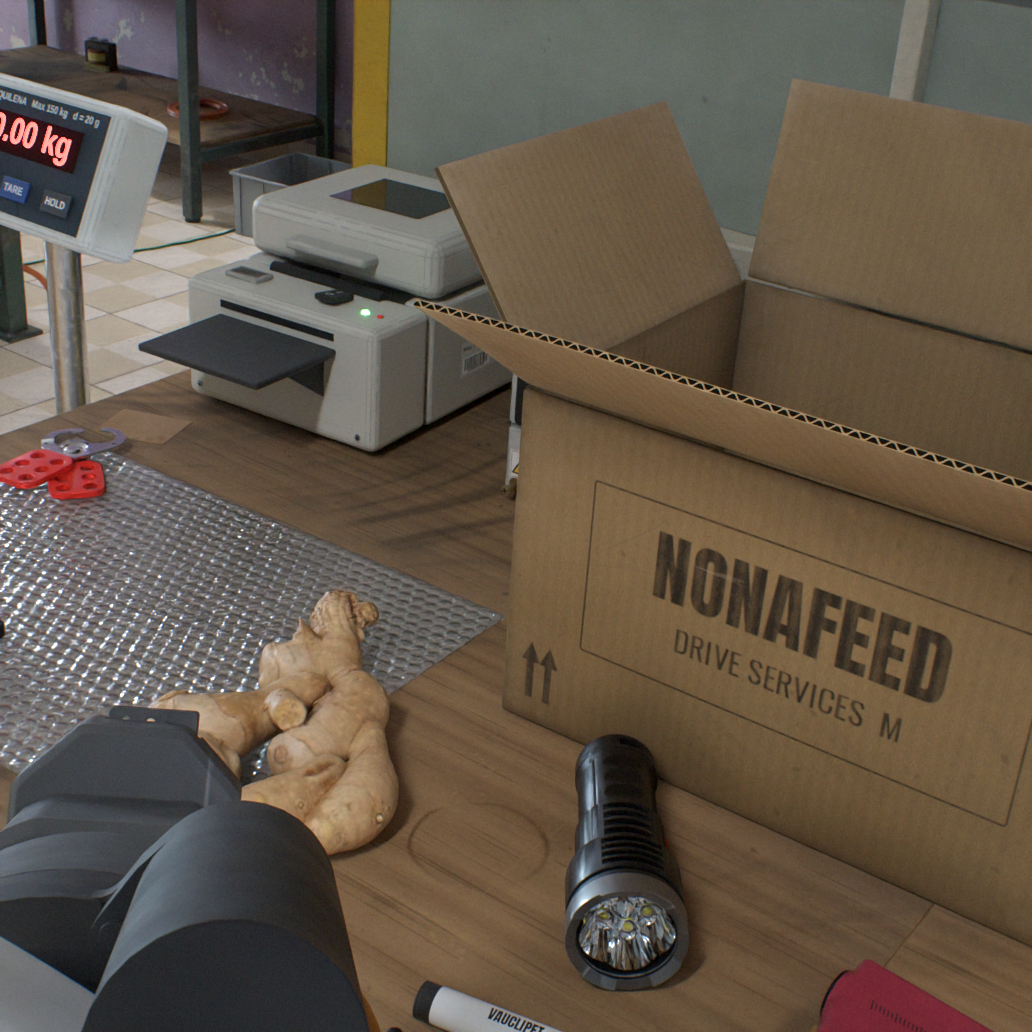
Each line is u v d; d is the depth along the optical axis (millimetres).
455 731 891
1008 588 701
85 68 5020
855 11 1125
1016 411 930
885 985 678
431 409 1242
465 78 1353
